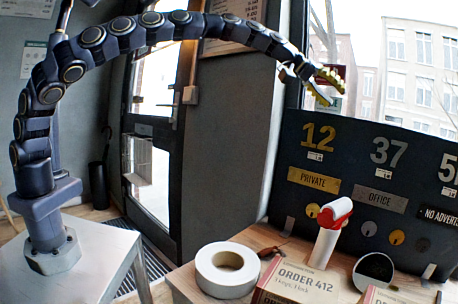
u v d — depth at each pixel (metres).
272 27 0.568
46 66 0.198
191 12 0.305
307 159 0.593
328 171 0.552
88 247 0.399
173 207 1.082
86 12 1.205
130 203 1.560
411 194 0.388
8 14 0.614
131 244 0.465
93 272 0.327
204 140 0.835
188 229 0.995
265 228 0.678
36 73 0.196
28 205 0.233
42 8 0.845
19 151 0.221
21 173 0.230
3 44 0.693
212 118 0.791
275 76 0.594
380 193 0.448
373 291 0.286
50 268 0.264
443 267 0.301
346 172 0.516
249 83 0.661
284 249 0.559
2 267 0.203
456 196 0.292
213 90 0.772
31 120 0.222
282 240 0.608
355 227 0.505
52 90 0.218
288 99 0.663
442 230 0.318
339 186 0.530
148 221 1.350
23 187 0.236
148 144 1.188
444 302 0.232
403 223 0.404
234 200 0.765
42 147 0.274
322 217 0.398
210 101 0.789
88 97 1.547
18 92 0.954
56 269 0.275
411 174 0.387
